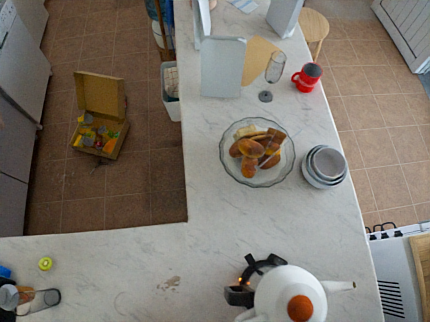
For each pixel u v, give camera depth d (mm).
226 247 779
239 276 749
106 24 2345
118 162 1835
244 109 955
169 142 1894
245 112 950
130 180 1787
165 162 1837
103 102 1813
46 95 2049
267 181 855
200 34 1004
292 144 904
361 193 1761
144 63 2161
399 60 2224
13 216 1477
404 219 1691
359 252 772
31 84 1715
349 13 2438
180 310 714
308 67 947
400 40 2205
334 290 478
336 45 2262
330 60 2193
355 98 2050
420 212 1708
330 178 779
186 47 1063
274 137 849
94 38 2278
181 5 1162
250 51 1055
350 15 2427
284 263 745
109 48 2228
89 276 743
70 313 703
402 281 846
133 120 1960
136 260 763
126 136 1910
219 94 956
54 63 2176
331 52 2228
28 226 1661
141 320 702
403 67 2193
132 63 2162
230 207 823
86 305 713
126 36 2281
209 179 856
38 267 747
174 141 1897
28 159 1696
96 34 2297
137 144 1887
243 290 652
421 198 1745
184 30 1100
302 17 1534
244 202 829
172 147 1880
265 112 950
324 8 2452
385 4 2280
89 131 1815
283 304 438
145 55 2194
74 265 754
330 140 911
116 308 713
